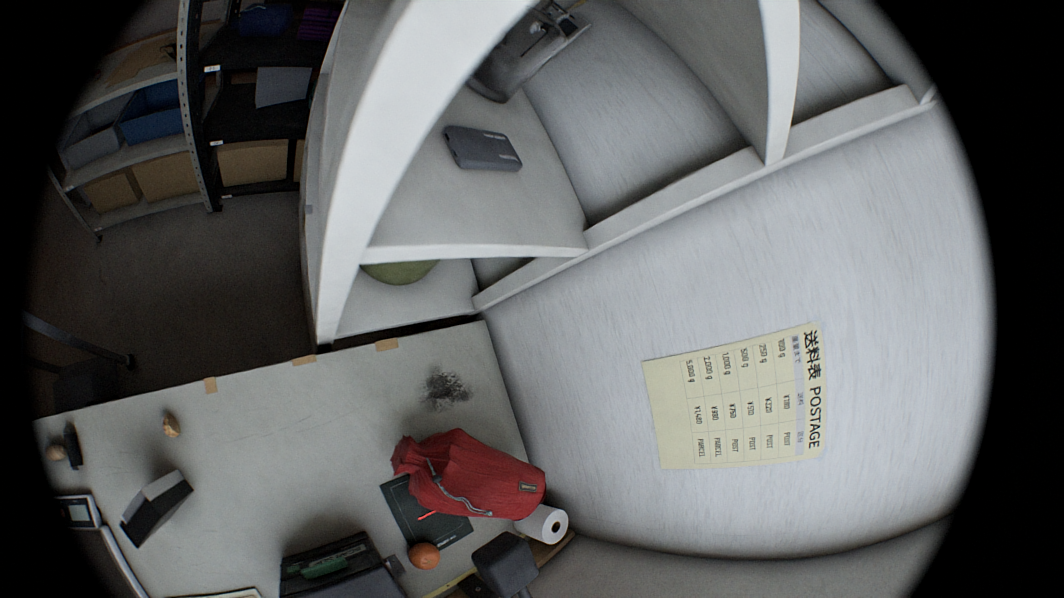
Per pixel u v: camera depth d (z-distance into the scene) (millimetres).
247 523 247
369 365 492
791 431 239
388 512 425
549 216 371
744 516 284
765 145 160
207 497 212
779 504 237
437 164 268
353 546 324
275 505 298
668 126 310
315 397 410
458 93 329
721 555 305
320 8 370
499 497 409
